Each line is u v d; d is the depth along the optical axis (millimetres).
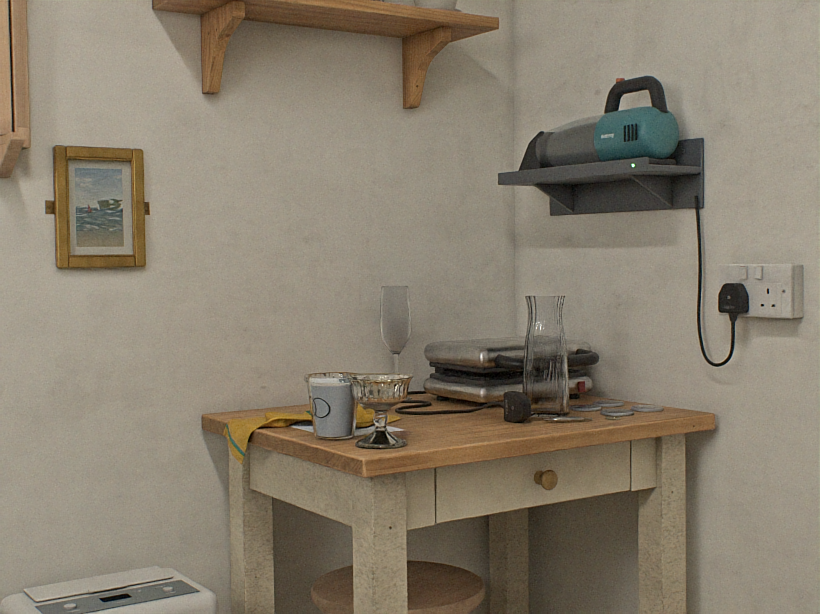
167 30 1961
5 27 1769
